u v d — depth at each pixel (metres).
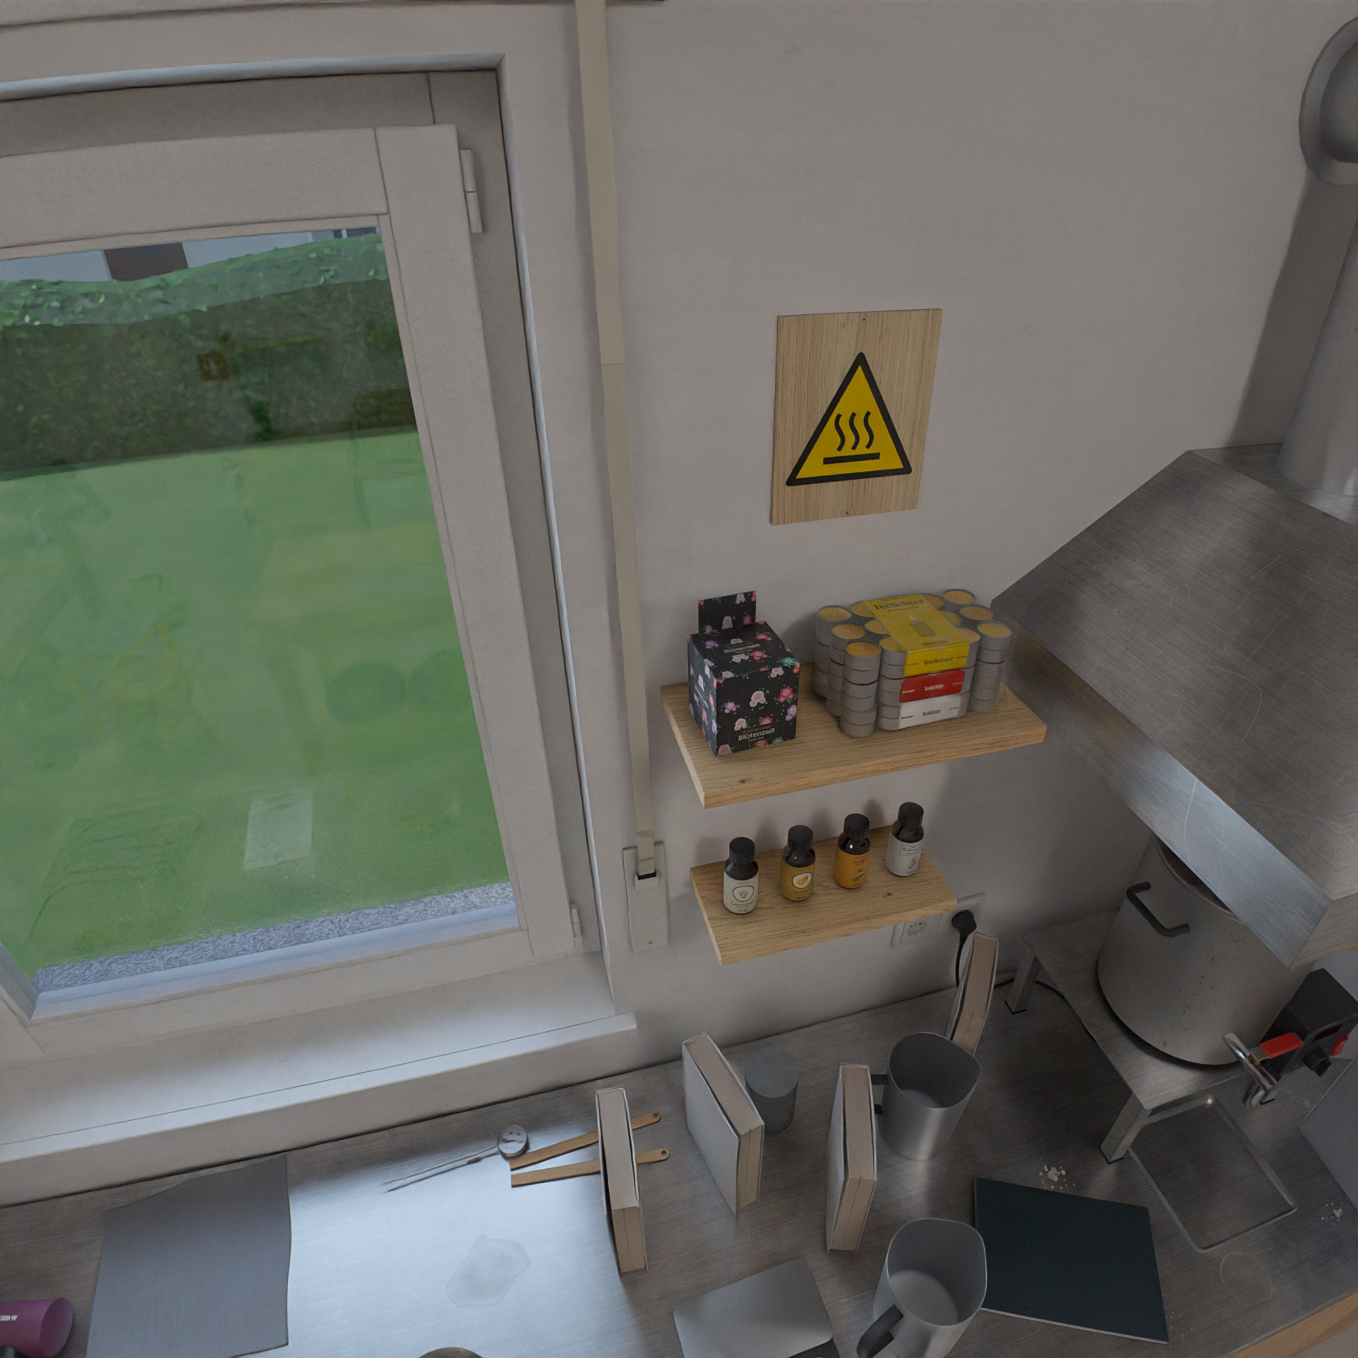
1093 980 1.291
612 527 0.843
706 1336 1.032
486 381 0.835
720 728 0.836
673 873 1.153
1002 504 0.956
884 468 0.879
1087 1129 1.272
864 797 1.172
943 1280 1.085
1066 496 0.974
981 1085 1.342
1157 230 0.816
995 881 1.379
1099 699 0.860
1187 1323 1.036
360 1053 1.244
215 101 0.663
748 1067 1.253
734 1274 1.113
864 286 0.774
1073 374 0.885
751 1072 1.246
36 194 0.646
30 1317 0.985
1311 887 0.635
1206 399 0.950
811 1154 1.254
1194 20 0.708
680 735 0.889
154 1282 1.089
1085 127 0.741
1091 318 0.853
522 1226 1.169
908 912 1.083
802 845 1.040
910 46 0.668
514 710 1.065
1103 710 0.857
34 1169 1.154
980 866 1.343
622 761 1.017
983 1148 1.253
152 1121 1.145
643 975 1.263
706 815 1.107
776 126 0.678
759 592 0.934
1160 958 1.117
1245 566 0.840
